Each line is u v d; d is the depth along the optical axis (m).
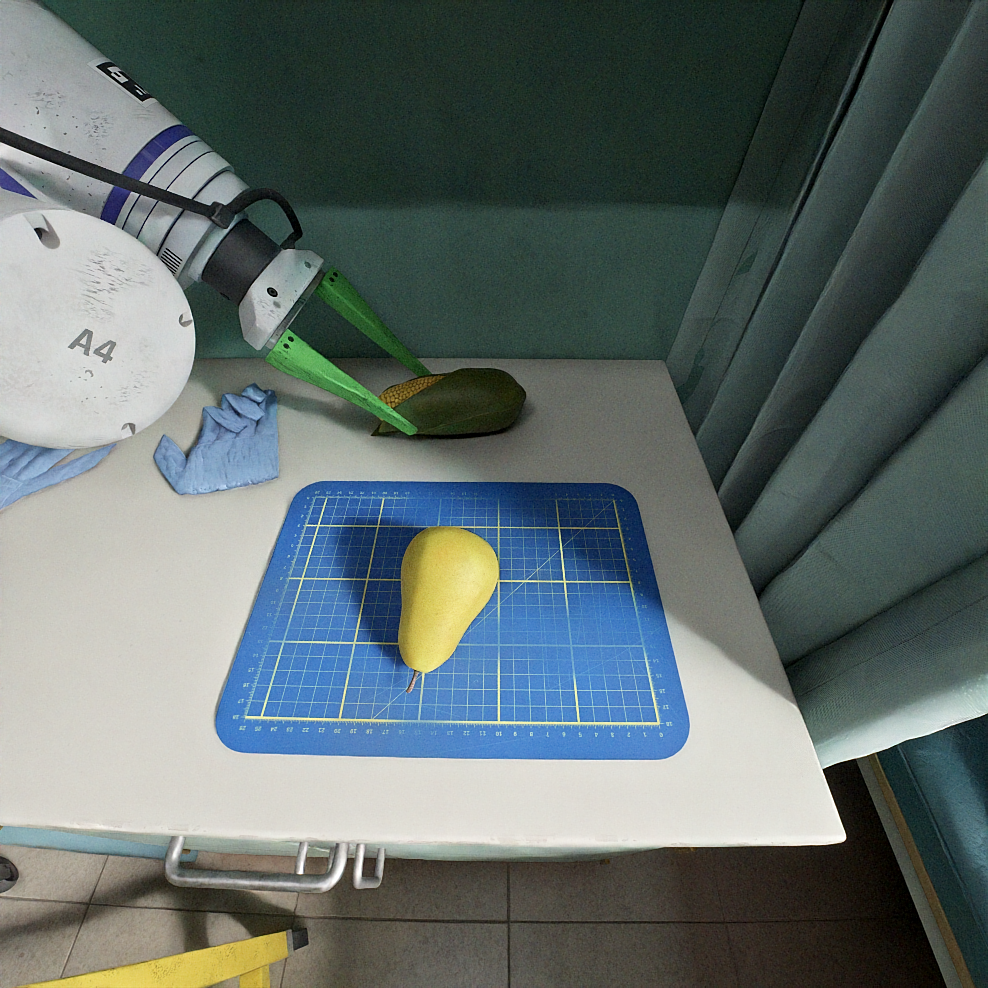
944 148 0.237
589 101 0.369
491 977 0.799
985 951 0.337
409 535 0.383
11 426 0.179
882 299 0.306
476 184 0.416
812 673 0.320
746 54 0.344
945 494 0.236
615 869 0.899
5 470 0.420
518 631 0.329
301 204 0.429
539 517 0.395
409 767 0.277
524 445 0.454
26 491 0.411
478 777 0.273
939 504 0.240
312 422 0.477
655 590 0.350
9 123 0.241
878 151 0.282
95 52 0.268
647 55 0.346
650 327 0.521
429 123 0.382
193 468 0.421
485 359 0.548
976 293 0.221
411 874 0.895
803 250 0.327
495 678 0.308
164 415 0.485
